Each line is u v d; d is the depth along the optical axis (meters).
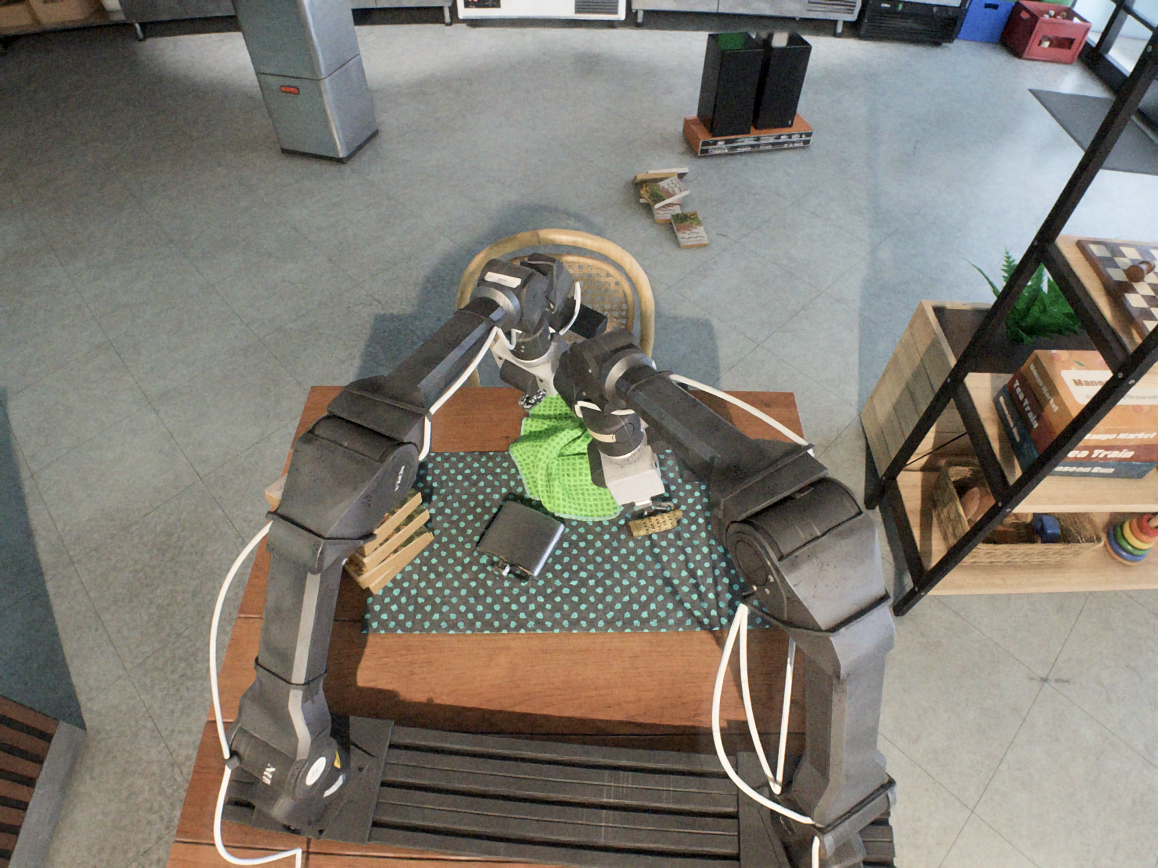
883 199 2.742
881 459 1.822
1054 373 1.160
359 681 0.778
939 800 1.358
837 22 3.776
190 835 0.667
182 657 1.516
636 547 0.892
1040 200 2.801
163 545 1.696
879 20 3.711
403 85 3.303
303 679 0.528
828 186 2.788
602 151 2.912
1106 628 1.595
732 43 2.600
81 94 3.339
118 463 1.852
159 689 1.468
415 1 3.624
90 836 1.268
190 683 1.480
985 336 1.260
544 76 3.375
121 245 2.484
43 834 1.236
